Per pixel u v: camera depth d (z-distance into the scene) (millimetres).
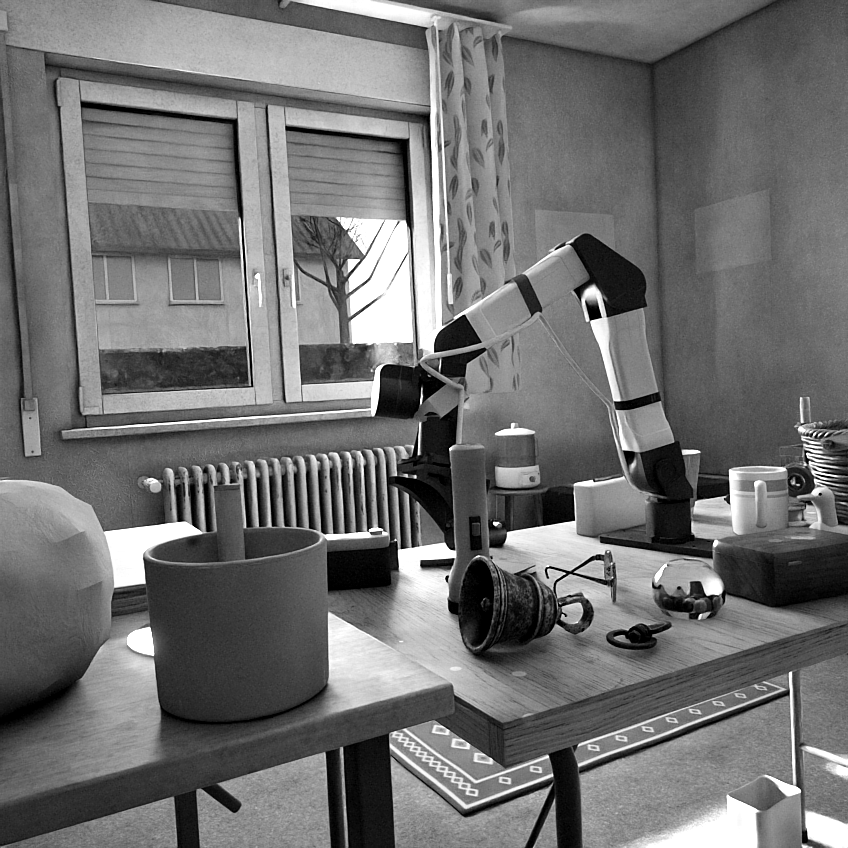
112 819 1869
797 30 3409
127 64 2888
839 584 867
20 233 2727
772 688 2400
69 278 2894
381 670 604
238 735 504
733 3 3489
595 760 2011
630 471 1150
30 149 2739
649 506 1143
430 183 3614
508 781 1929
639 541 1153
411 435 3465
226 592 514
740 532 1199
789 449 3162
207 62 3017
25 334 2716
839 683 2427
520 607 733
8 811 436
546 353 3816
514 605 729
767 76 3547
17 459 2729
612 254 1076
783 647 746
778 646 743
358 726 537
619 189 4026
